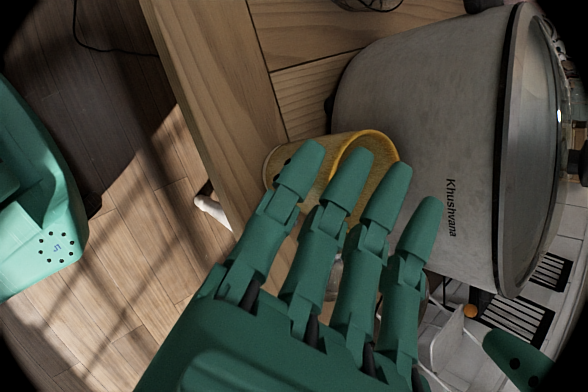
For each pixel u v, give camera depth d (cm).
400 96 22.5
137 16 79.0
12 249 42.8
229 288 7.2
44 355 76.5
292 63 27.6
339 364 6.4
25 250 44.2
